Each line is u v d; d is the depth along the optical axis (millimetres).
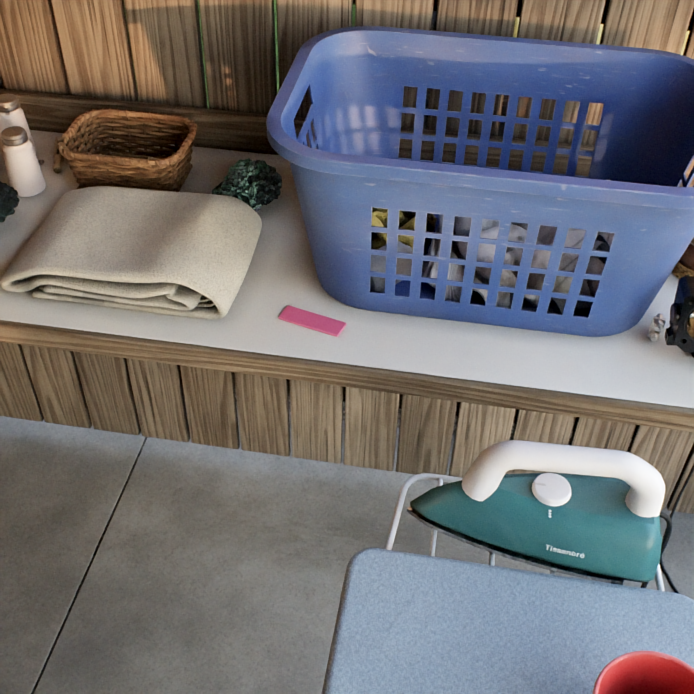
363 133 1382
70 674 1797
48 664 1812
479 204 1067
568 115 1437
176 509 2100
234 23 1428
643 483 918
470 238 1112
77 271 1215
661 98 1276
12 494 2126
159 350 1201
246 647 1845
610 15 1320
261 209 1436
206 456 2220
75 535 2043
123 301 1228
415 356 1187
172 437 2174
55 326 1223
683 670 784
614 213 1042
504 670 879
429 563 969
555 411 1152
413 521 2083
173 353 1201
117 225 1304
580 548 955
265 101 1512
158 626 1877
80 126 1471
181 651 1836
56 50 1515
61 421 2206
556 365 1177
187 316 1235
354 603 932
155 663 1816
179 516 2085
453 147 1490
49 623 1879
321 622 1889
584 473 924
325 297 1275
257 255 1346
